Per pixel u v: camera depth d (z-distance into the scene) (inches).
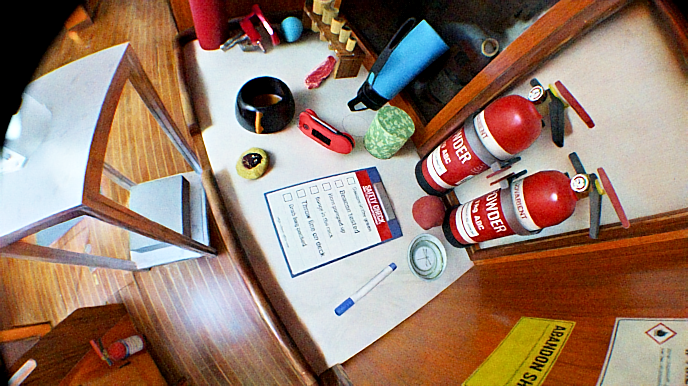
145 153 32.86
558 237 10.96
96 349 16.37
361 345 14.42
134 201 25.37
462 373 7.88
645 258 5.99
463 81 14.90
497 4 9.09
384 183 16.57
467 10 15.43
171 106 35.52
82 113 6.29
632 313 4.71
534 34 6.29
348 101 16.21
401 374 9.88
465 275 18.35
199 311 36.67
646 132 5.06
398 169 17.25
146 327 30.82
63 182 5.99
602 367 4.16
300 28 13.36
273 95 13.16
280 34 14.21
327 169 14.87
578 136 8.28
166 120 18.59
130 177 31.14
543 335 7.04
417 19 14.06
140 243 25.68
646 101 4.35
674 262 4.44
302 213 13.72
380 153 15.88
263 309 11.18
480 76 10.18
